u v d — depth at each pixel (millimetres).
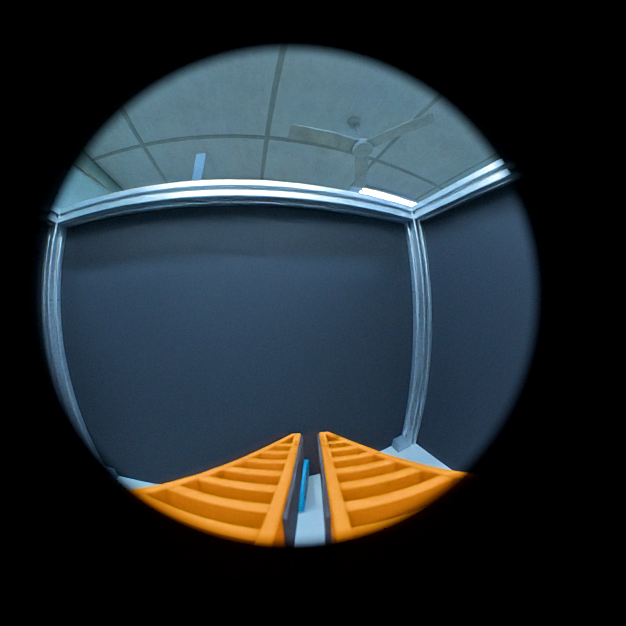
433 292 400
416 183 1863
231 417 323
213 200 318
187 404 304
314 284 373
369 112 966
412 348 433
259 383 340
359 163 1273
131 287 289
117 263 282
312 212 379
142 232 296
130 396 274
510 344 194
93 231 265
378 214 403
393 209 388
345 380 382
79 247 254
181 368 307
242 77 678
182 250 316
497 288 229
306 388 361
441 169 1467
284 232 363
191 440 299
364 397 393
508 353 196
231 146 1361
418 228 415
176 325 309
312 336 368
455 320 334
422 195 2118
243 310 339
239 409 328
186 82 612
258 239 350
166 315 305
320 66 613
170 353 303
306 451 355
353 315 391
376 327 405
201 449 302
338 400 377
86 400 239
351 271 394
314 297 372
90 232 262
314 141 1045
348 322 388
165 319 304
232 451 317
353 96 837
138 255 294
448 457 267
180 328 311
